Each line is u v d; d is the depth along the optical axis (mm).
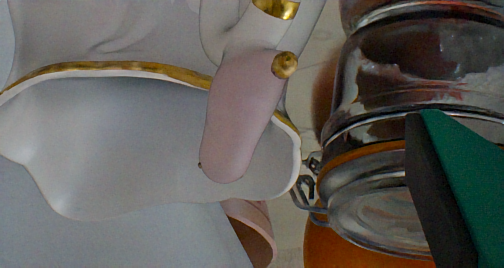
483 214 124
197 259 321
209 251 323
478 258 119
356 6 376
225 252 330
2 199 331
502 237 119
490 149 137
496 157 135
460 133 141
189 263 321
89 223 323
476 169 133
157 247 318
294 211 551
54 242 334
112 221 318
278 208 550
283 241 591
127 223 316
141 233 317
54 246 335
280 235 583
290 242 591
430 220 134
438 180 132
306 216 555
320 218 470
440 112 147
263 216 419
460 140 140
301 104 446
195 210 321
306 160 379
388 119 342
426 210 137
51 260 339
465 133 141
